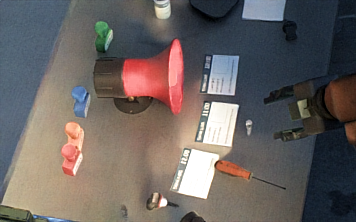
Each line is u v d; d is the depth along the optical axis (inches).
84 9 85.17
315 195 109.59
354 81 57.47
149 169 74.43
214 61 79.32
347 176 110.31
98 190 74.10
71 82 80.66
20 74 57.02
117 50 81.83
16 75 57.03
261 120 75.31
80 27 84.03
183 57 80.21
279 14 80.75
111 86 75.13
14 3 60.44
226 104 76.63
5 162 53.54
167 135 75.97
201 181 72.94
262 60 78.66
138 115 77.55
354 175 110.24
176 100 76.98
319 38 78.98
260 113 75.70
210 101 77.06
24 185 75.50
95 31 80.29
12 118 55.23
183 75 77.88
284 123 74.79
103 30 79.93
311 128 62.67
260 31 80.43
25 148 77.54
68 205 73.78
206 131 75.47
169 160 74.59
